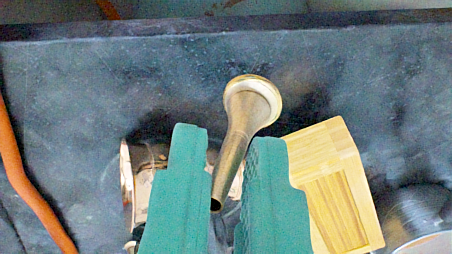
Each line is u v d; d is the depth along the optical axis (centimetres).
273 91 17.8
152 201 11.9
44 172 45.3
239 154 15.3
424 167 54.4
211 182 13.2
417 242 62.8
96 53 36.5
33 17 58.1
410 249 63.4
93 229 53.2
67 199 48.7
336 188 42.7
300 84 42.1
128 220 43.1
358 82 43.0
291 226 12.1
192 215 11.9
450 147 52.4
